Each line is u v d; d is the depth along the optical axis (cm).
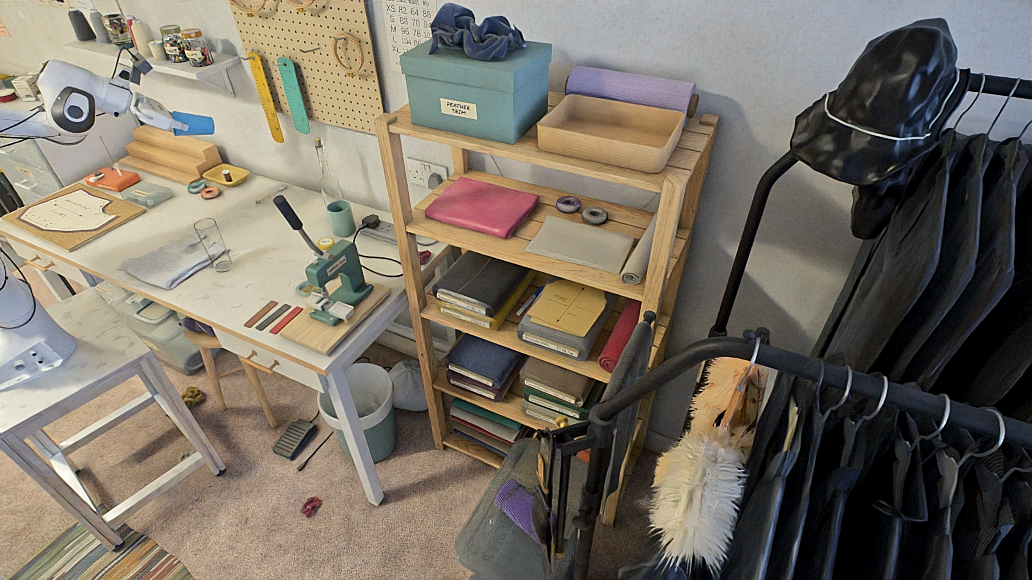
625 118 119.3
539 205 147.9
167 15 187.1
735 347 64.9
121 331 166.0
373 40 155.2
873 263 102.8
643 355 97.7
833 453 78.3
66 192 204.0
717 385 83.3
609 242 133.6
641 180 103.9
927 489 69.0
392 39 152.0
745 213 135.6
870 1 100.8
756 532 65.6
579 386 155.6
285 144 198.9
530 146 115.1
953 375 94.1
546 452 86.3
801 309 144.2
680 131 112.6
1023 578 56.2
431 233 139.0
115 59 185.4
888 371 92.6
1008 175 81.4
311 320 148.9
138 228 187.5
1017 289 82.0
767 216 133.5
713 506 63.6
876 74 81.4
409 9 144.2
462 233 138.7
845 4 102.7
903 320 91.3
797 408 68.7
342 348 143.9
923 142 82.5
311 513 187.7
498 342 152.6
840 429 75.8
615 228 139.3
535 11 129.7
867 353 91.5
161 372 165.3
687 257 150.5
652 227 133.3
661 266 112.5
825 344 129.0
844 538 71.0
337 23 154.3
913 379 91.8
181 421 177.6
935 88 78.1
